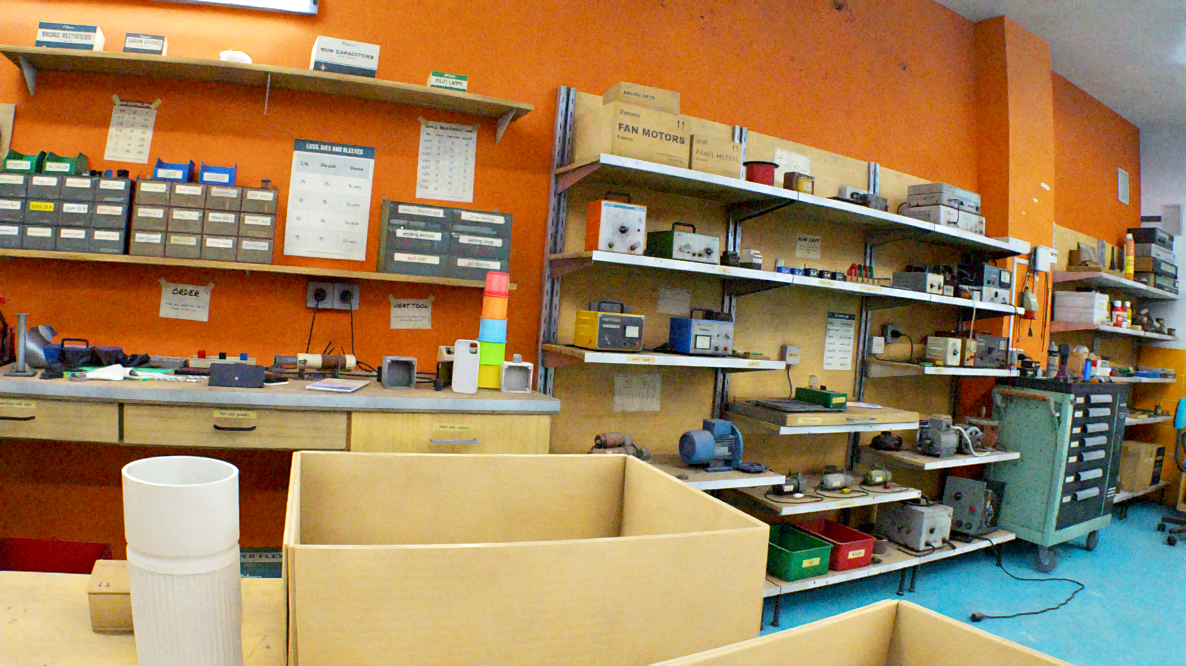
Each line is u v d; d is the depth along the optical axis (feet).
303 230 7.231
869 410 9.445
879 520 10.329
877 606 1.297
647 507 2.311
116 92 6.230
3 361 5.047
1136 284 12.874
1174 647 7.069
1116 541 11.680
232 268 6.445
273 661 1.692
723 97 9.440
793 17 9.918
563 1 8.343
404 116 7.630
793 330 10.068
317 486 2.106
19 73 5.725
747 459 9.857
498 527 2.332
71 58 5.545
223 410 5.297
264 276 7.102
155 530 1.267
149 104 6.404
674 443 9.305
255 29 6.823
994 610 8.720
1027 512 10.457
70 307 6.198
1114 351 14.919
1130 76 12.506
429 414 6.037
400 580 1.373
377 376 6.698
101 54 5.600
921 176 11.301
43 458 6.120
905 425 9.466
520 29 8.134
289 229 7.165
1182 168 14.476
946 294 10.012
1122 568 10.122
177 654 1.286
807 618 8.614
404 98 7.342
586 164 7.524
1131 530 12.388
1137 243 14.164
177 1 6.372
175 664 1.281
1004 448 10.786
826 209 9.009
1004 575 10.119
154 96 6.421
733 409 9.425
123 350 6.341
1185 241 14.467
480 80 7.975
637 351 8.065
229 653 1.375
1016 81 11.453
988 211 11.815
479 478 2.299
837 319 10.434
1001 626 8.166
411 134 7.681
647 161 7.573
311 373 6.791
